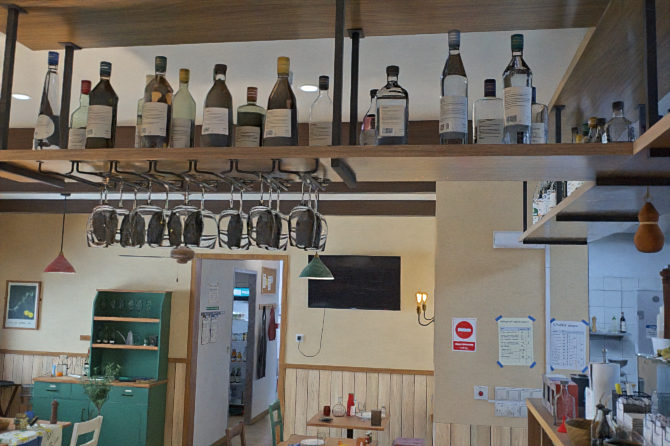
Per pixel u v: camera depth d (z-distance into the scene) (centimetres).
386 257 663.2
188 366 702.5
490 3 179.5
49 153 180.6
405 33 201.9
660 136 135.5
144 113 180.0
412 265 673.6
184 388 701.8
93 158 178.0
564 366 403.9
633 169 170.2
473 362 413.9
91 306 731.6
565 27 193.8
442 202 428.8
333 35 205.1
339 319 680.6
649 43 148.8
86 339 725.8
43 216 754.9
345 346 676.4
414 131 317.6
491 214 422.3
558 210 256.0
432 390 656.0
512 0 177.3
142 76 264.2
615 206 237.7
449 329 418.8
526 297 412.6
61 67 256.0
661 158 146.2
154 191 484.6
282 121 172.6
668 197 213.8
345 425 574.1
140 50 235.2
